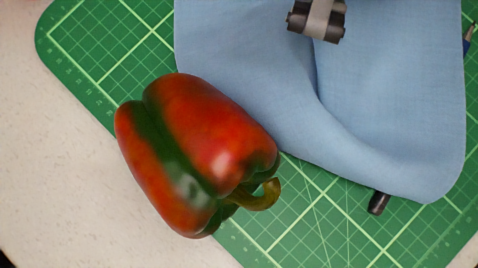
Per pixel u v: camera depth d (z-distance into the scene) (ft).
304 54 1.297
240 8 1.400
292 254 1.308
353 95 1.329
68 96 1.405
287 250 1.310
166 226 1.338
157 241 1.332
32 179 1.368
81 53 1.415
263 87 1.240
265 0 1.389
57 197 1.358
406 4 1.364
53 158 1.377
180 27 1.409
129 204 1.350
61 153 1.378
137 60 1.407
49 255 1.332
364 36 1.337
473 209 1.314
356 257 1.302
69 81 1.403
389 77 1.346
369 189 1.331
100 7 1.437
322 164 1.240
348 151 1.198
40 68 1.421
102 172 1.366
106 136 1.383
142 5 1.434
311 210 1.326
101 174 1.366
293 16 0.975
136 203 1.350
